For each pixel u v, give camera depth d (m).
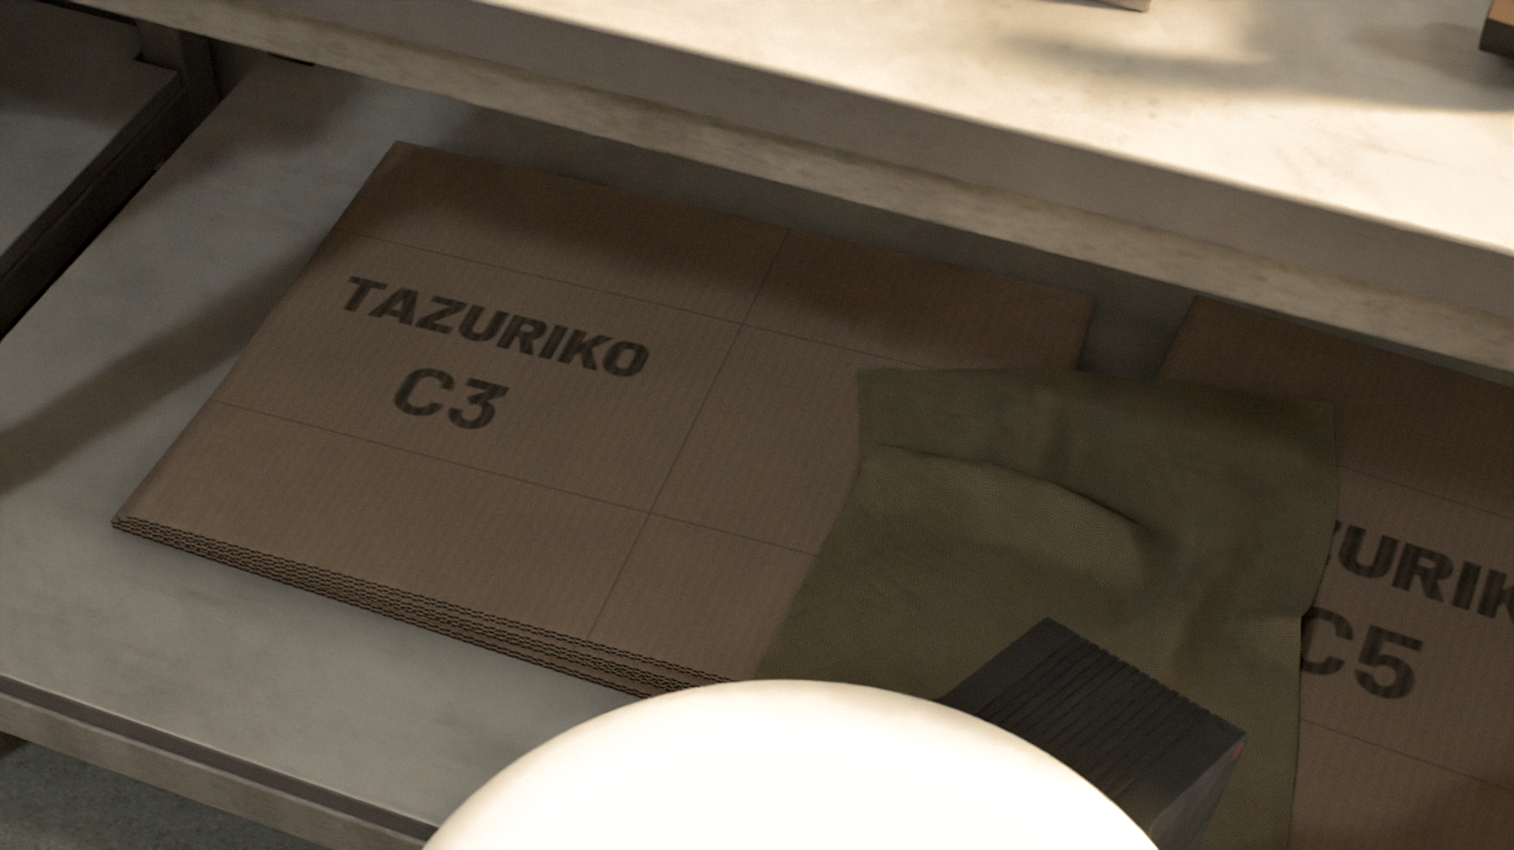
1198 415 1.495
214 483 1.423
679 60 0.825
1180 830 0.885
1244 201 0.775
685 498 1.423
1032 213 0.839
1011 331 1.539
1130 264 0.838
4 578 1.406
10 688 1.357
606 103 0.879
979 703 0.881
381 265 1.574
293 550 1.385
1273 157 0.782
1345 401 1.509
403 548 1.388
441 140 1.727
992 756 0.849
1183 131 0.792
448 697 1.348
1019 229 0.846
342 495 1.419
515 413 1.474
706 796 0.829
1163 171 0.779
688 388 1.493
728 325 1.537
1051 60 0.820
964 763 0.845
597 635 1.343
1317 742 1.308
